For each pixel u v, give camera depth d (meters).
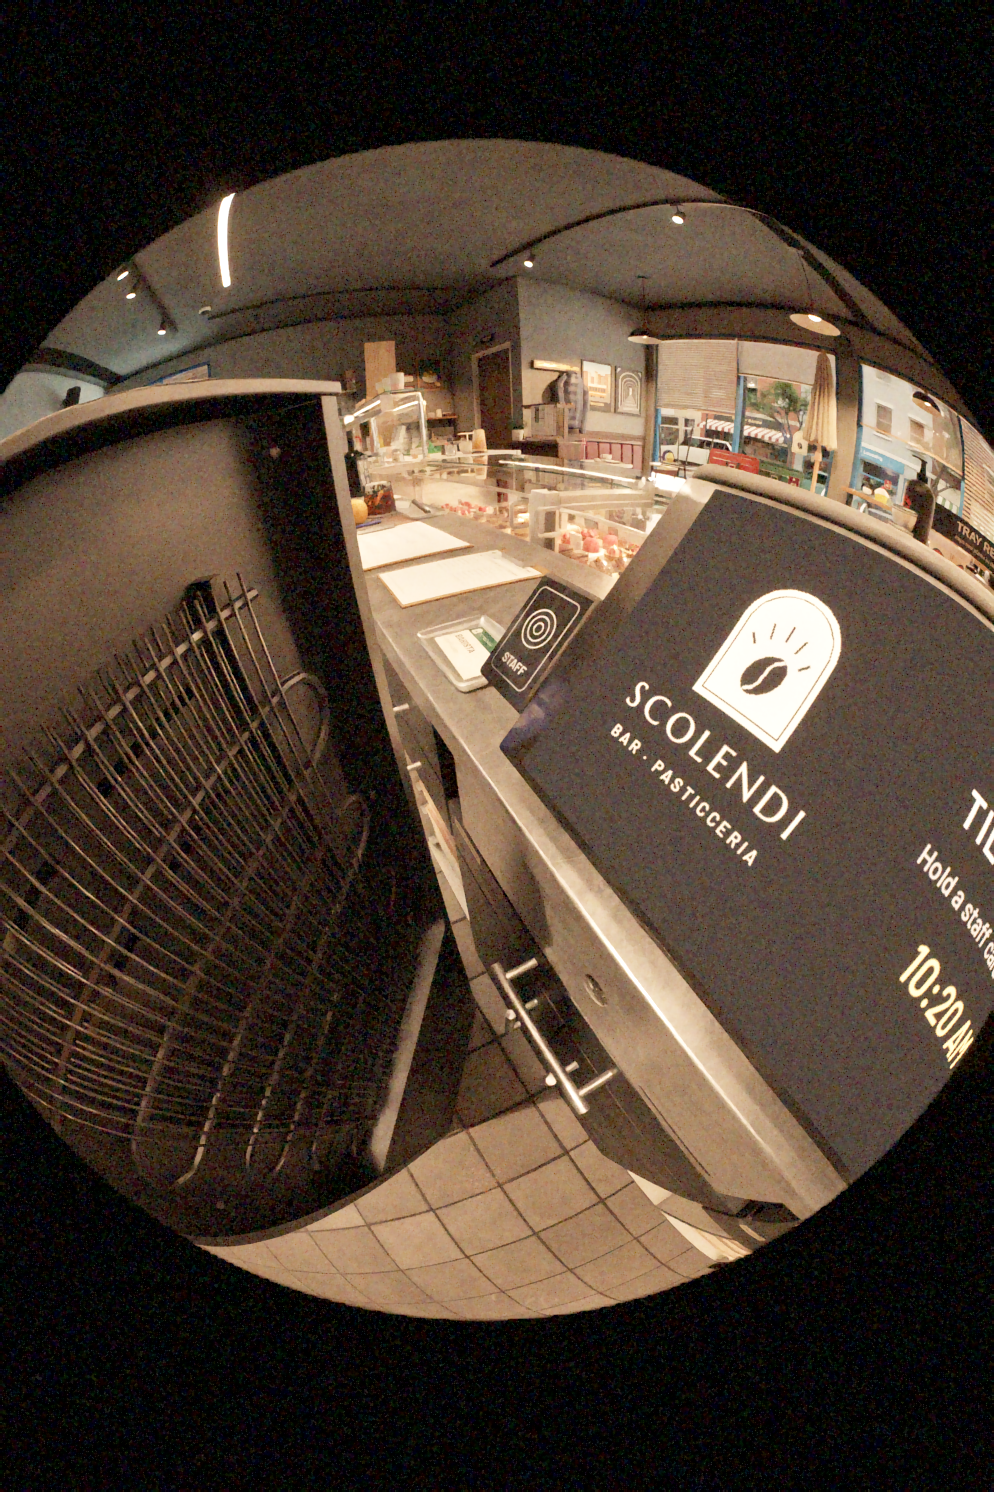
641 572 0.192
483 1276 0.258
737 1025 0.106
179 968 0.103
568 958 0.238
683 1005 0.145
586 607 0.218
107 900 0.078
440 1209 0.422
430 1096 0.391
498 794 0.252
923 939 0.066
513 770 0.267
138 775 0.085
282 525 0.148
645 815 0.161
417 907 0.372
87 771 0.075
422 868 0.352
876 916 0.083
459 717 0.311
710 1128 0.121
